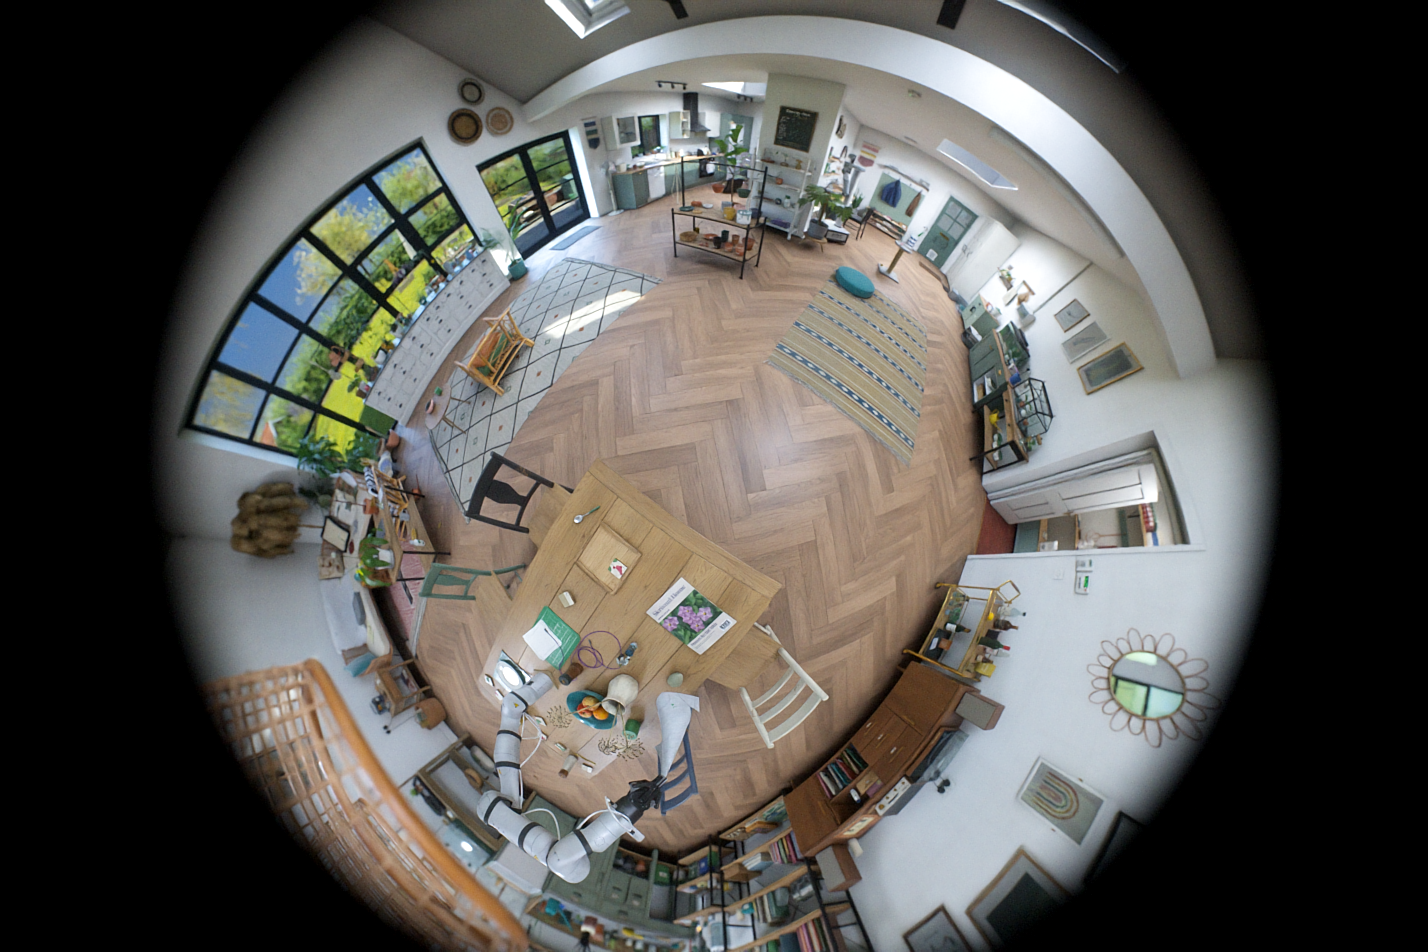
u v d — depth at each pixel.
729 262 2.476
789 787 0.855
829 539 1.673
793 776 0.922
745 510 1.718
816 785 0.681
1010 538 1.626
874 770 0.524
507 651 0.702
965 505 1.758
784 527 1.692
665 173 2.761
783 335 2.147
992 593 0.856
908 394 2.060
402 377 1.460
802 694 1.295
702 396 1.936
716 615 0.855
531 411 1.863
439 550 1.408
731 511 1.713
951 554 1.615
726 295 2.277
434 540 1.427
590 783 0.768
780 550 1.648
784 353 2.080
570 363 2.000
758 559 1.628
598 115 1.085
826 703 1.247
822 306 2.312
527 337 2.108
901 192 2.430
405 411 1.696
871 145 1.765
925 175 1.658
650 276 2.362
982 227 1.618
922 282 2.954
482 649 1.178
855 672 1.335
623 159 2.197
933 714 0.591
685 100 1.437
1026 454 1.147
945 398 2.113
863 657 1.378
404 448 1.673
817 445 1.863
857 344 2.184
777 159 1.697
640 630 0.826
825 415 1.936
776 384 1.991
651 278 2.344
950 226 2.279
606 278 2.361
